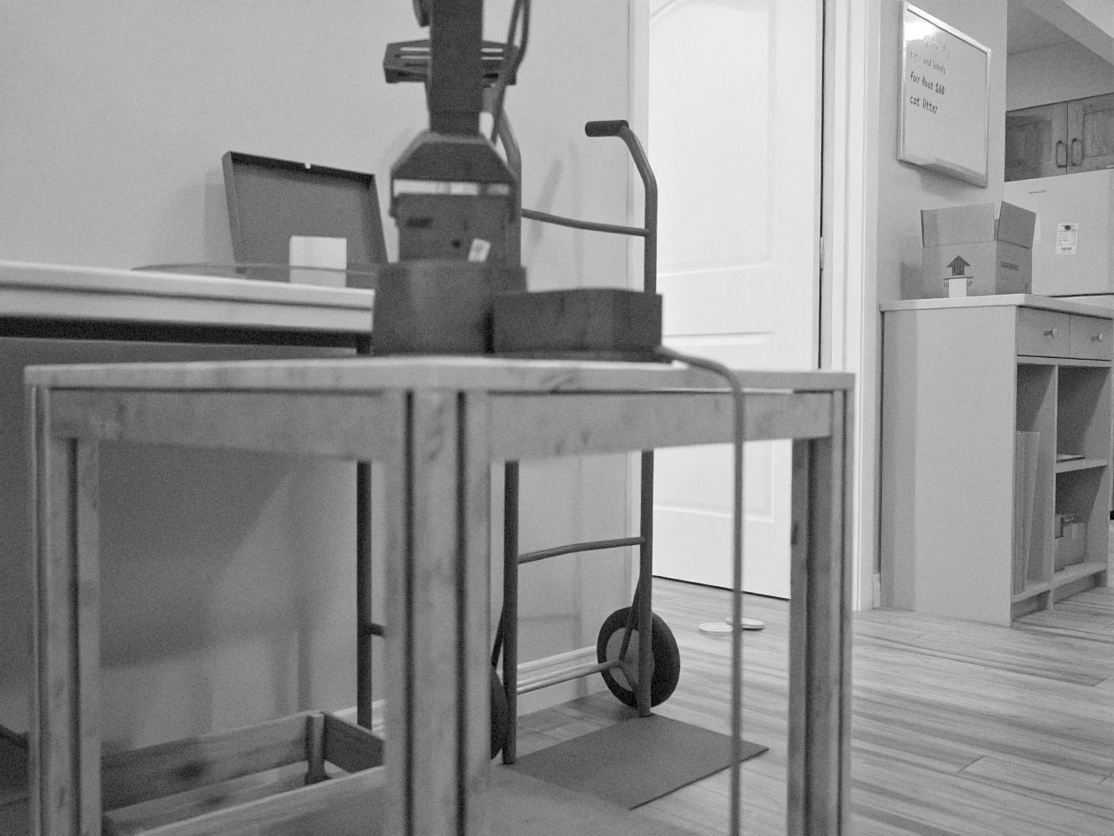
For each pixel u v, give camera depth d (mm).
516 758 1776
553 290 737
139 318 966
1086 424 3388
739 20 3188
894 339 3009
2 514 1371
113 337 1384
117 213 1467
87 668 844
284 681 1676
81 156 1431
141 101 1488
